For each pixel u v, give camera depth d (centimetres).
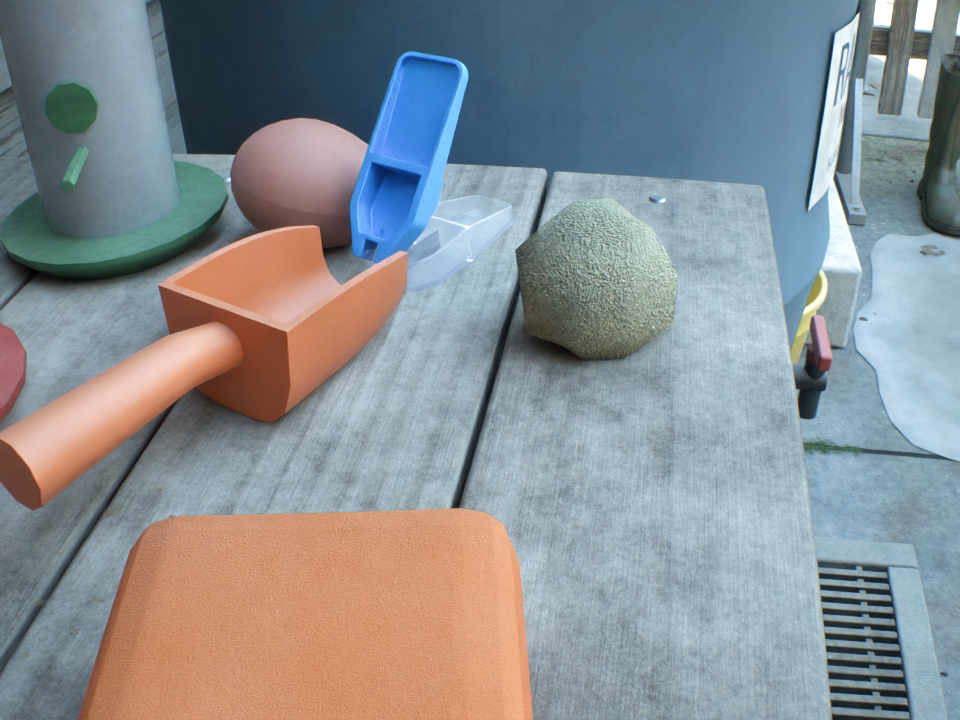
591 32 54.7
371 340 39.2
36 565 29.4
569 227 35.4
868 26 220.7
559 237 35.4
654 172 61.0
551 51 55.3
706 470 32.2
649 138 59.5
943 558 138.5
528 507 31.1
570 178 51.2
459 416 35.0
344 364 36.5
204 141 71.0
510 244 45.4
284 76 60.5
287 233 38.8
